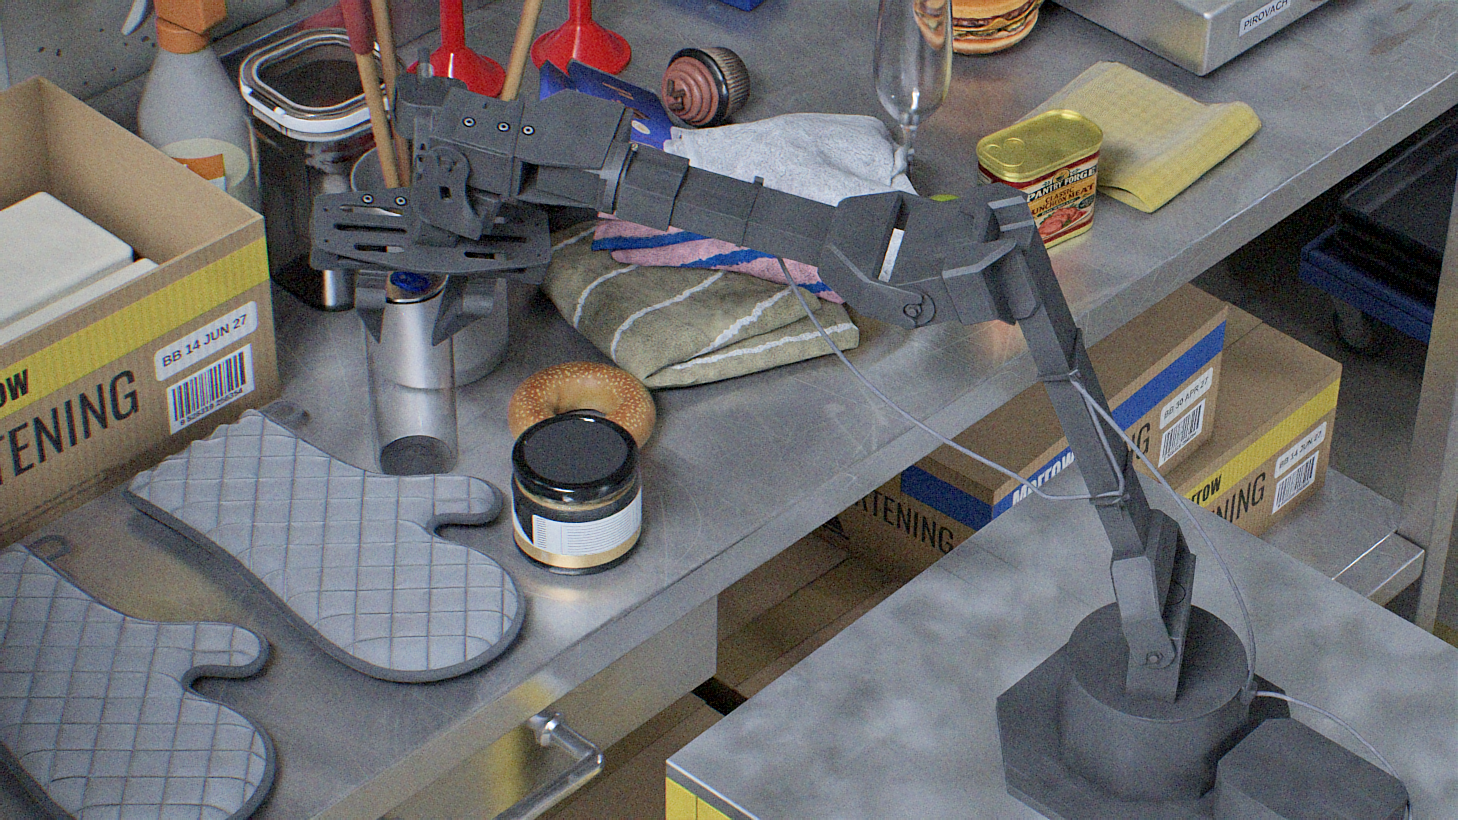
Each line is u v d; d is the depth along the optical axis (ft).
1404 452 12.972
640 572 7.611
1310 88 9.421
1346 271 13.072
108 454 7.617
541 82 8.743
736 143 8.475
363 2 7.294
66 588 7.283
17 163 8.097
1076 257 8.698
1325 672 8.043
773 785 7.594
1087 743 7.588
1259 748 7.563
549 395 7.925
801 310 8.253
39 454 7.446
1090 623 7.703
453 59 8.991
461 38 8.980
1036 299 6.985
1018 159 8.554
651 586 7.577
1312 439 11.219
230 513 7.512
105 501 7.644
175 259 7.525
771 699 7.810
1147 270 8.684
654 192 6.943
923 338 8.376
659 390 8.127
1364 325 13.334
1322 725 7.899
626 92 8.955
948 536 9.886
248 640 7.213
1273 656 8.072
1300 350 11.192
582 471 7.480
